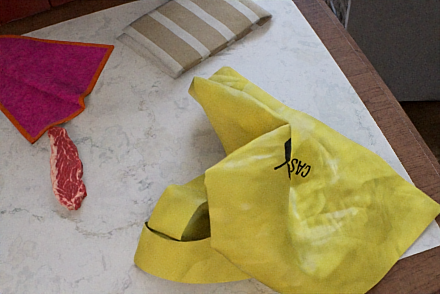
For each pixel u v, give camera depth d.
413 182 0.722
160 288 0.677
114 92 0.829
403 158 0.740
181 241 0.649
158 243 0.654
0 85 0.856
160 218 0.658
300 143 0.731
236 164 0.612
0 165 0.782
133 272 0.689
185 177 0.748
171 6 0.894
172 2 0.899
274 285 0.615
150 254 0.665
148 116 0.802
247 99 0.671
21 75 0.847
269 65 0.834
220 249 0.606
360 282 0.642
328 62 0.830
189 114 0.798
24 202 0.749
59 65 0.865
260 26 0.877
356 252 0.645
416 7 1.419
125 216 0.726
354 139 0.759
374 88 0.802
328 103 0.791
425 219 0.690
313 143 0.725
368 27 1.488
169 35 0.861
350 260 0.640
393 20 1.463
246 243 0.599
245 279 0.674
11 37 0.904
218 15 0.875
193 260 0.651
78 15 0.926
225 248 0.605
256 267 0.607
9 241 0.722
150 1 0.927
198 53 0.841
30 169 0.774
